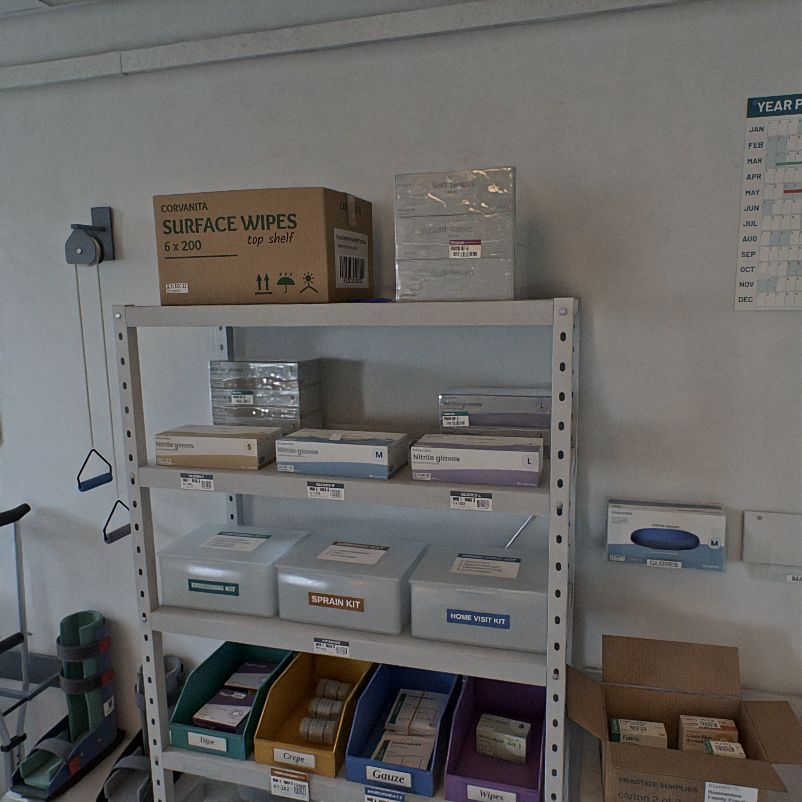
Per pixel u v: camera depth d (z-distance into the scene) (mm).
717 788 1160
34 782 1790
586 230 1447
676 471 1474
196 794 1944
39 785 1783
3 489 2026
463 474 1211
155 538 1897
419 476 1234
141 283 1778
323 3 1527
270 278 1285
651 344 1447
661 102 1368
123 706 2029
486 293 1173
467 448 1208
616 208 1423
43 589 2044
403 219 1193
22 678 2104
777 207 1338
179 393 1799
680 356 1434
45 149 1795
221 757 1450
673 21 1339
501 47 1436
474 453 1200
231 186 1662
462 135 1488
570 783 1661
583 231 1449
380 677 1568
